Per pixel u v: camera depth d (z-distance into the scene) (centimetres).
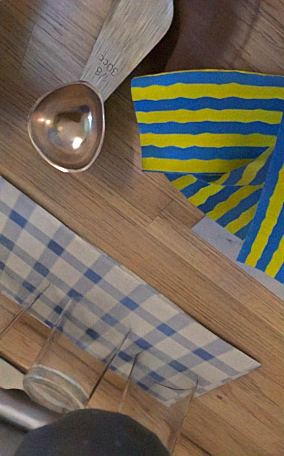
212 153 23.3
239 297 32.3
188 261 32.0
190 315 36.3
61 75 25.7
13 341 48.5
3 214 36.9
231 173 22.5
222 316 34.6
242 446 48.3
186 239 30.5
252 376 38.5
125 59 22.0
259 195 25.2
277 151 20.9
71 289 40.3
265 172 22.0
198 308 35.2
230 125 22.5
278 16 19.1
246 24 19.8
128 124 26.1
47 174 32.0
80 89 24.6
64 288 40.7
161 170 24.8
